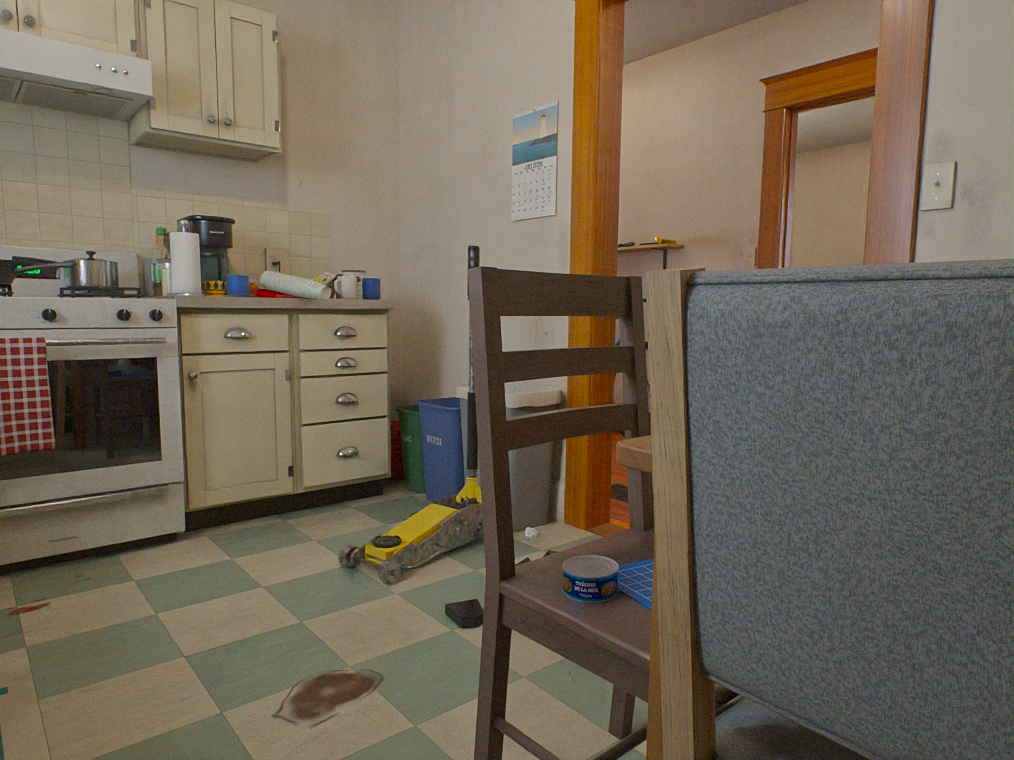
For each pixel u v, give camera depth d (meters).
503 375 1.076
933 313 0.392
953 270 0.390
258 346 2.657
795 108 3.720
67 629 1.838
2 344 2.041
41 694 1.532
